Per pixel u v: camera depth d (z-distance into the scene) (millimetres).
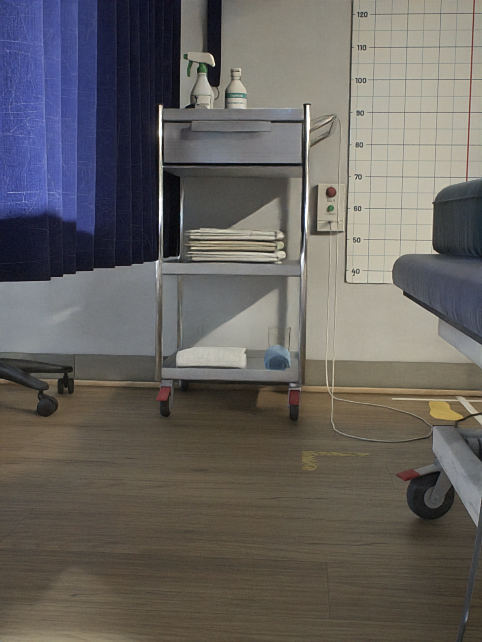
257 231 2250
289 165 2346
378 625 1079
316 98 2585
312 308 2660
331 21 2556
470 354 1226
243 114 2171
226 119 2177
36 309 2734
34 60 1208
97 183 1692
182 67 2607
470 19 2516
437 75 2542
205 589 1182
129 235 1851
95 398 2523
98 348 2732
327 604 1139
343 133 2591
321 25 2559
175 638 1038
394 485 1683
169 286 2689
